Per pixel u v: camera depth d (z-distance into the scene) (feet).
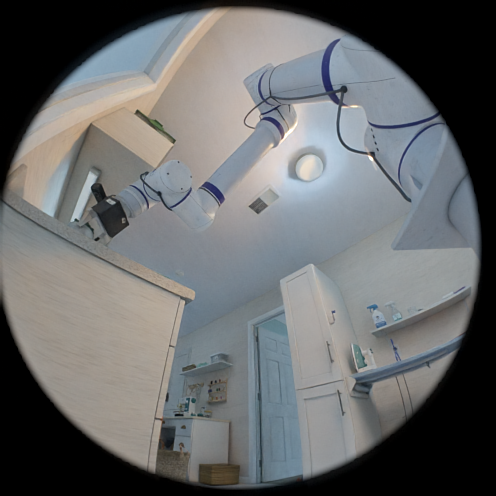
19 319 1.079
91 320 1.422
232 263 9.487
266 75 2.161
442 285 5.359
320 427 4.316
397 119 1.060
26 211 1.409
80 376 1.185
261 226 7.962
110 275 1.705
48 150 1.896
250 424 7.600
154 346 1.651
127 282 1.782
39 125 1.439
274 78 1.981
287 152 6.017
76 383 1.145
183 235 8.349
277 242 8.530
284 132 2.714
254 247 8.752
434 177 0.806
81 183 3.077
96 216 1.923
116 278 1.729
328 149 5.904
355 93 1.174
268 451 7.092
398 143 1.162
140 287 1.845
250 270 9.814
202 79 4.751
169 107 5.199
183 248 8.864
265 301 10.760
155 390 1.465
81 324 1.359
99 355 1.337
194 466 6.258
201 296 11.446
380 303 6.572
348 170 6.326
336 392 4.504
